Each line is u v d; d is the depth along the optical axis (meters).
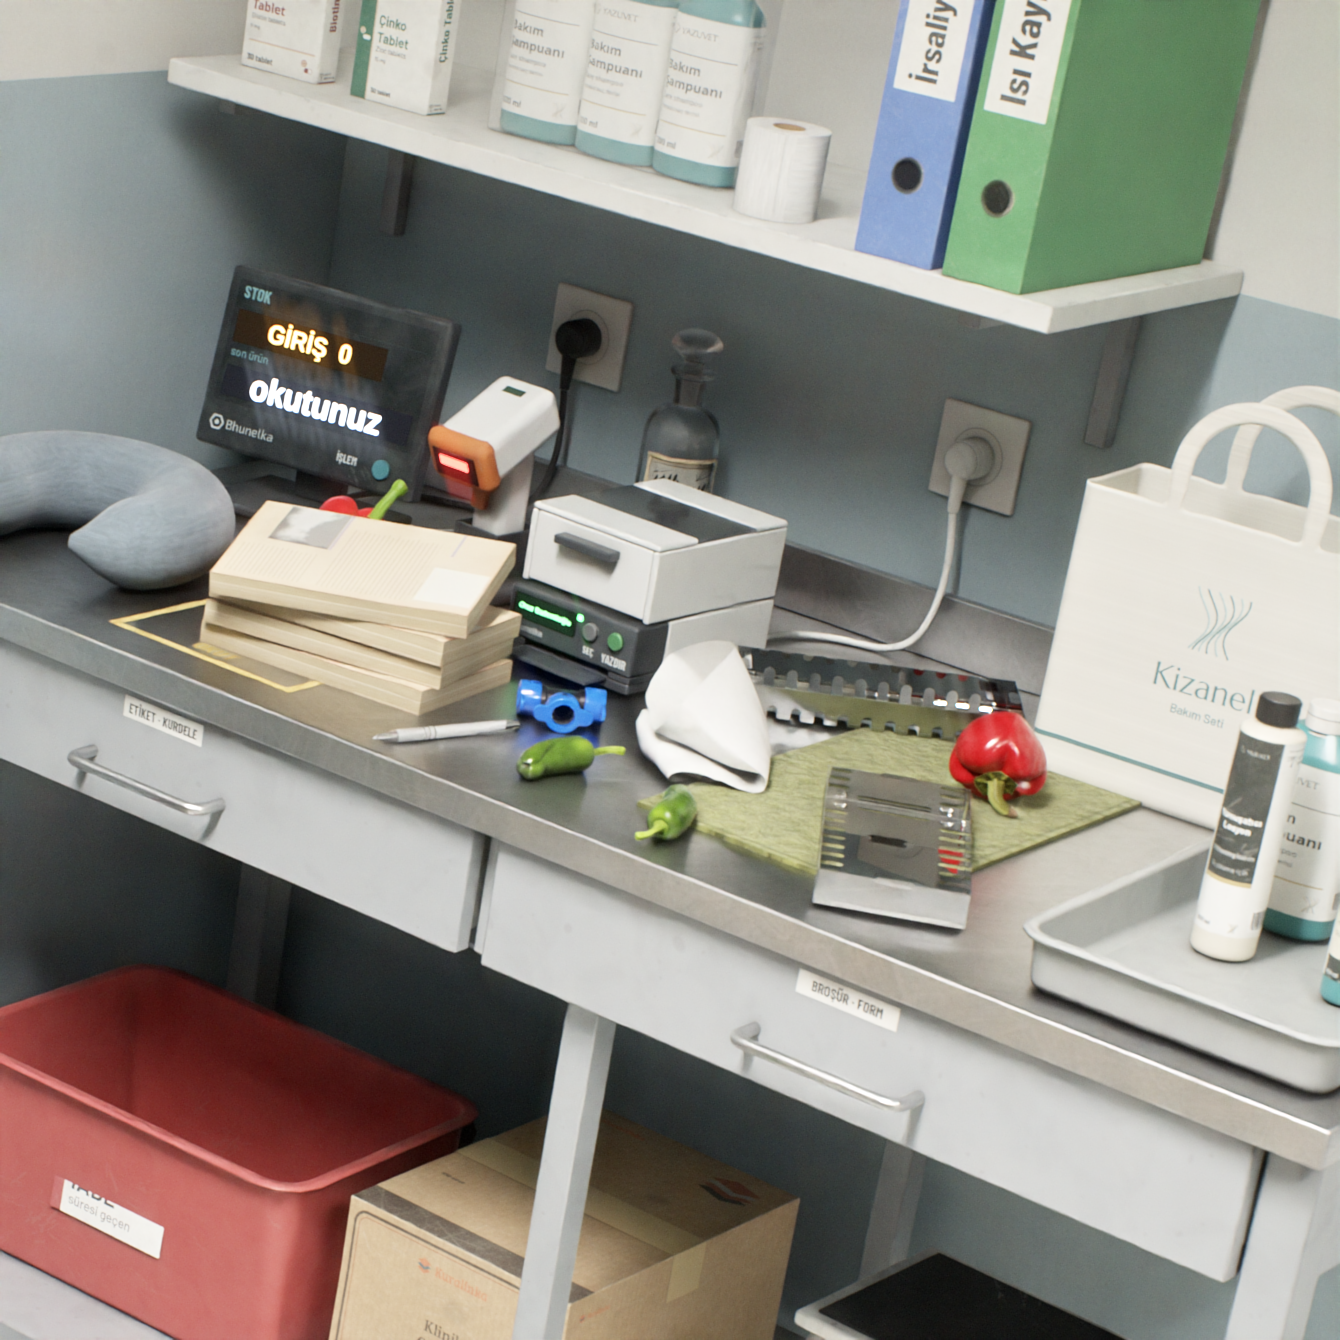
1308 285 3.137
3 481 3.308
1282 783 2.730
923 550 3.408
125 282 3.534
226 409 3.550
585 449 3.615
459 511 3.640
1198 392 3.214
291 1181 3.650
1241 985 2.746
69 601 3.219
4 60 3.319
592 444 3.609
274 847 3.075
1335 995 2.724
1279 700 2.722
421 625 3.059
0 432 3.468
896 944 2.735
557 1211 3.000
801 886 2.819
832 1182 3.609
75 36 3.378
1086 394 3.278
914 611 3.395
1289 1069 2.576
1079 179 2.962
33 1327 3.425
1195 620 3.032
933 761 3.117
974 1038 2.698
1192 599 3.030
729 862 2.846
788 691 3.162
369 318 3.475
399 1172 3.433
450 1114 3.521
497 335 3.652
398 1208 3.288
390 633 3.067
